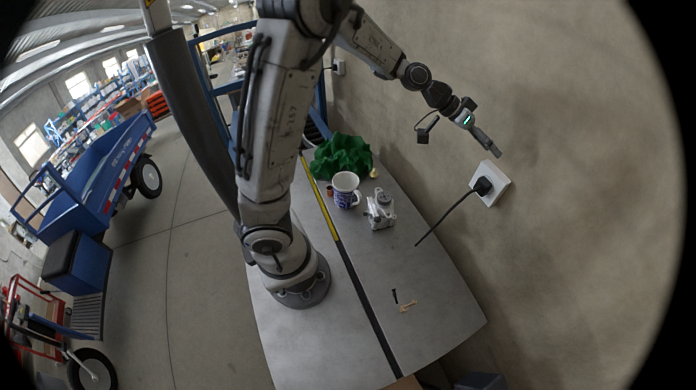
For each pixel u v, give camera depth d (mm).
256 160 189
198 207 1700
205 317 1067
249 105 158
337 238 623
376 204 569
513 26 196
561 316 217
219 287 1217
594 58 84
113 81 6229
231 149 1197
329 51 1101
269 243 269
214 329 1020
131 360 728
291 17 108
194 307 1106
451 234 619
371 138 1007
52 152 2827
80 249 692
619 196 106
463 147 472
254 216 244
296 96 165
